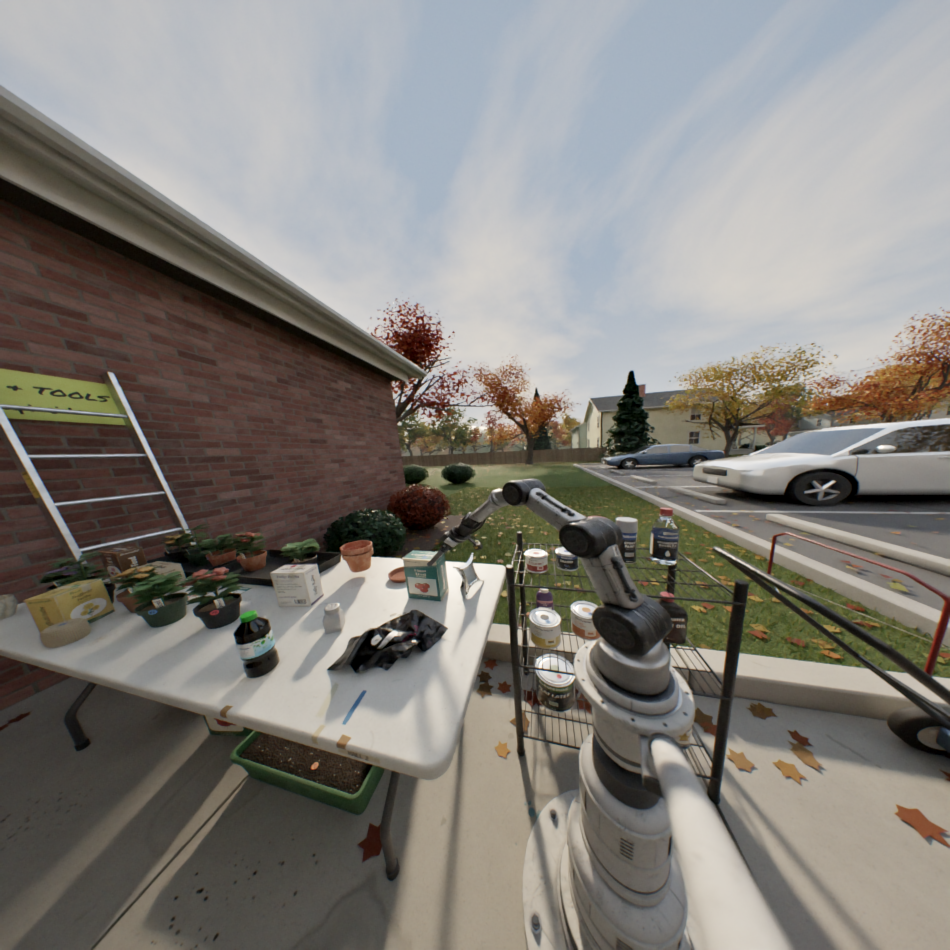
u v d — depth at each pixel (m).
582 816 0.513
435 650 0.652
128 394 1.526
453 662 0.612
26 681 1.202
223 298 1.958
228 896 0.624
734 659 0.652
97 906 0.619
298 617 0.816
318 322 2.539
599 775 0.460
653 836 0.402
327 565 1.162
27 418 1.221
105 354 1.450
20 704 1.172
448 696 0.526
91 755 0.948
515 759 0.876
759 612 1.582
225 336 2.007
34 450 1.238
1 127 0.975
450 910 0.591
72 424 1.341
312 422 2.747
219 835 0.728
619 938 0.430
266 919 0.590
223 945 0.561
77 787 0.854
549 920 0.552
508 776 0.831
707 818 0.157
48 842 0.730
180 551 1.288
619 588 0.399
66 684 1.271
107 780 0.869
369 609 0.842
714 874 0.116
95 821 0.769
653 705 0.365
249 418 2.154
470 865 0.655
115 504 1.467
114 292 1.489
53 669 0.680
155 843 0.718
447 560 2.553
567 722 0.987
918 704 0.762
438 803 0.774
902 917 0.557
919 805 0.724
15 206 1.212
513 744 0.921
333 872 0.653
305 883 0.638
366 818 0.749
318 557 1.277
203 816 0.769
